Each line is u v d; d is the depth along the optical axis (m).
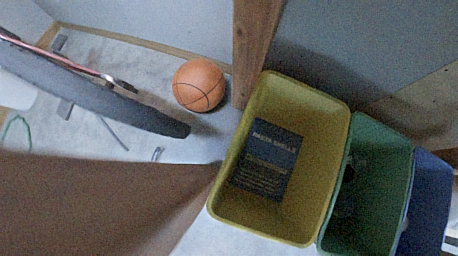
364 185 0.504
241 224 0.328
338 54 0.433
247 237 0.664
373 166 0.497
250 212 0.438
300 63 0.554
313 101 0.440
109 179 0.088
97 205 0.057
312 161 0.479
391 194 0.377
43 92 0.839
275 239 0.316
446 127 0.397
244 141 0.605
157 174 0.164
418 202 0.430
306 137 0.595
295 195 0.487
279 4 0.227
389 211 0.358
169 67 0.868
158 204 0.093
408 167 0.354
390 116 0.545
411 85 0.367
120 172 0.111
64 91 0.189
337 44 0.402
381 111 0.552
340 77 0.517
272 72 0.413
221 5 0.445
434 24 0.201
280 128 0.606
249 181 0.560
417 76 0.329
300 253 0.640
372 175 0.486
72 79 0.195
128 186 0.095
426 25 0.214
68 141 0.756
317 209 0.349
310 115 0.515
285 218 0.467
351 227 0.470
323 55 0.467
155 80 0.848
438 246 0.290
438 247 0.288
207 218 0.684
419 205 0.421
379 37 0.310
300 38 0.450
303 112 0.518
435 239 0.309
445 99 0.319
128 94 0.828
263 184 0.557
